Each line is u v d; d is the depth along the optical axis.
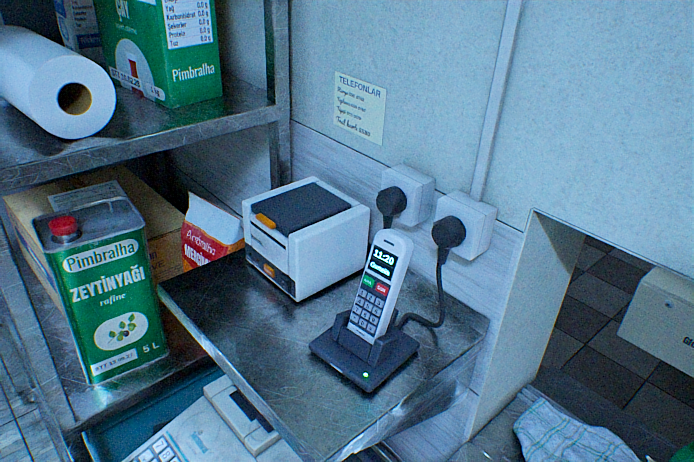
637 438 0.860
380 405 0.624
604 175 0.531
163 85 0.794
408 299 0.793
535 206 0.605
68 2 0.923
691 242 0.491
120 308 0.872
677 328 0.493
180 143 0.760
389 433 0.664
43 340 0.749
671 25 0.444
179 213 1.109
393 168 0.727
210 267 0.839
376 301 0.647
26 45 0.686
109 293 0.846
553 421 0.860
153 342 0.948
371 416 0.610
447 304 0.769
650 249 0.522
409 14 0.648
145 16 0.754
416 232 0.773
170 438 0.881
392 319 0.667
